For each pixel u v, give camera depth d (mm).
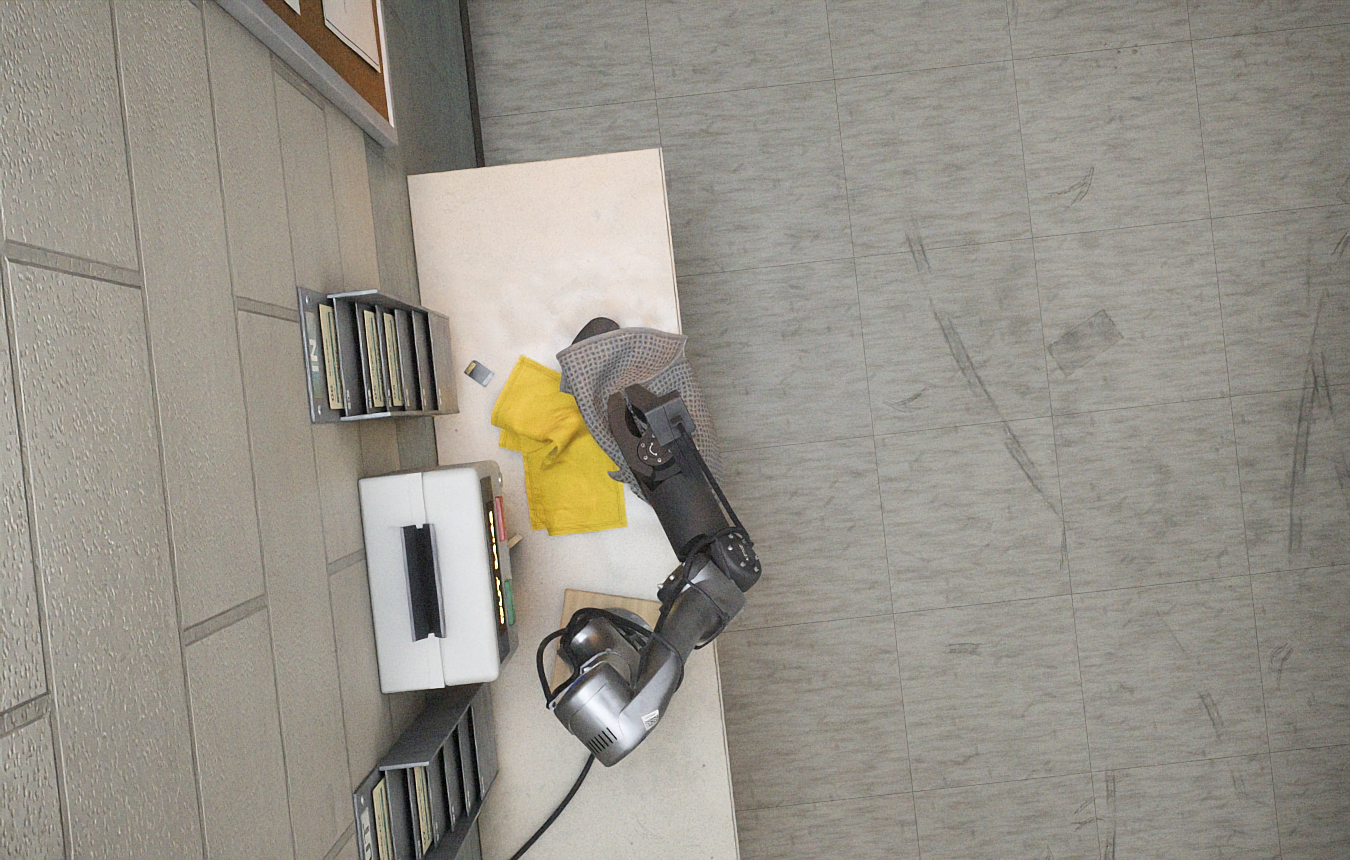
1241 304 2966
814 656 2966
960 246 2966
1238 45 2966
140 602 901
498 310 2036
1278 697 2966
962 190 2966
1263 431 2966
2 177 775
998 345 2966
